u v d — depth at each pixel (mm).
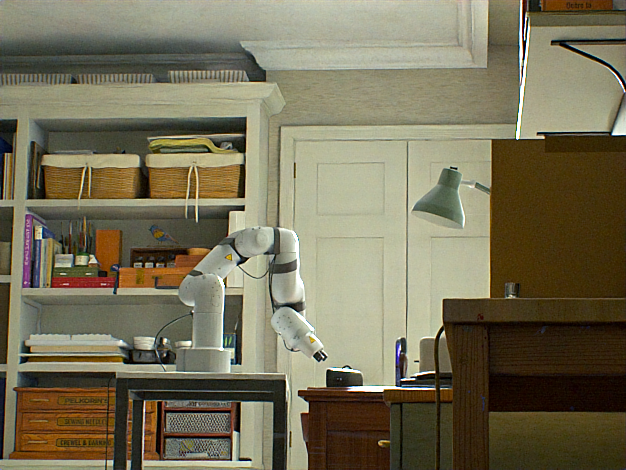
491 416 2834
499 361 1944
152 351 6184
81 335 6220
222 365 4183
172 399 4389
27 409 6099
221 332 4226
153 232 6406
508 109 6448
